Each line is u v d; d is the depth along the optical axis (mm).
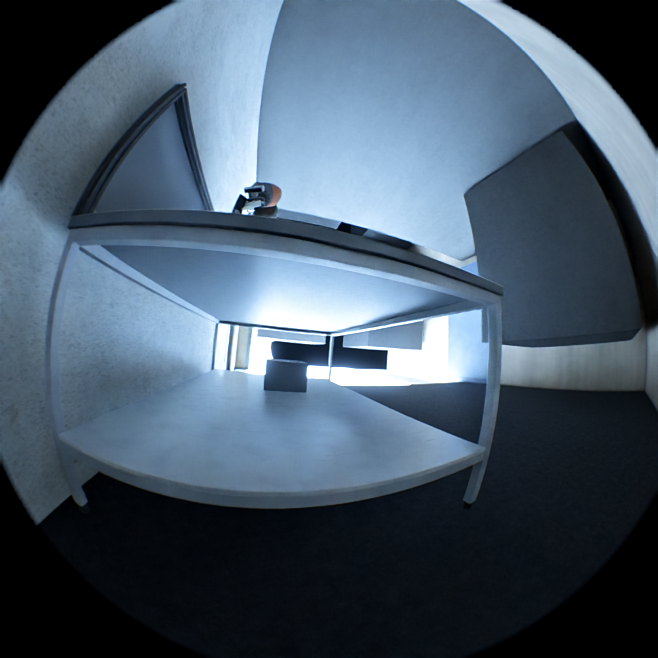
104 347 424
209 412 623
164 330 882
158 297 786
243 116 1075
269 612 111
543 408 1351
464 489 535
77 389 280
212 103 596
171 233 279
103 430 262
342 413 839
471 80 774
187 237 288
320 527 401
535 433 875
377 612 125
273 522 396
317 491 306
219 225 299
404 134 1657
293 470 368
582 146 697
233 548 266
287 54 768
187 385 925
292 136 1793
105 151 208
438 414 1594
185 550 203
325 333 2035
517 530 250
